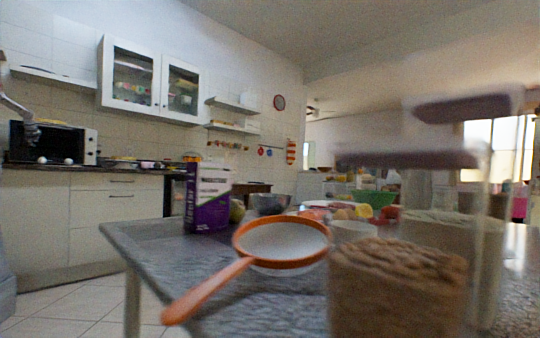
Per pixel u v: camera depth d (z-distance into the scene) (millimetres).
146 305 1640
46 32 2081
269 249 446
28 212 1658
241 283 333
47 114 2116
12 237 1614
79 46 2235
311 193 4213
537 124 2313
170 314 243
